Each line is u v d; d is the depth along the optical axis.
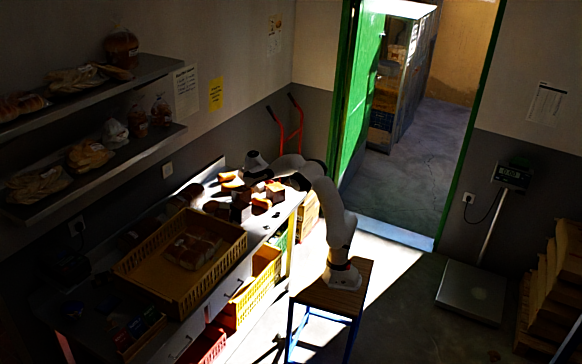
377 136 5.427
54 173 1.560
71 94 1.548
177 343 1.904
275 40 3.179
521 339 2.798
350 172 4.527
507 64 2.784
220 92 2.755
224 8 2.512
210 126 2.775
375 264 3.586
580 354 2.695
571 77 2.626
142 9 1.955
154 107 2.032
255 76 3.086
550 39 2.585
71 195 1.587
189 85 2.453
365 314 3.125
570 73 2.618
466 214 3.447
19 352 2.016
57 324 1.817
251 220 2.542
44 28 1.545
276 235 3.509
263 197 2.747
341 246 2.159
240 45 2.791
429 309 3.187
